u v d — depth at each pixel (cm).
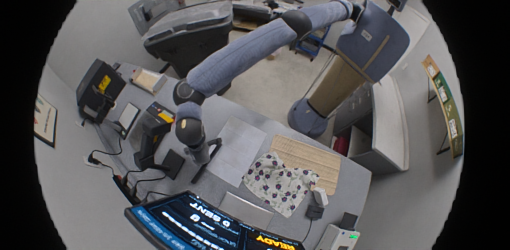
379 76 48.8
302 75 194.9
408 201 37.7
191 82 27.2
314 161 60.6
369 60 47.4
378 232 52.0
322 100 130.7
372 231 59.4
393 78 90.9
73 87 43.6
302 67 201.6
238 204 53.1
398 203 48.0
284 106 173.8
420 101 45.7
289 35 31.7
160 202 25.8
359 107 104.0
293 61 205.7
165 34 71.9
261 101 175.5
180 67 112.0
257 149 62.7
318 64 207.7
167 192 54.2
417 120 50.2
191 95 28.0
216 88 31.0
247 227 37.4
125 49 101.0
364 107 94.6
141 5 75.5
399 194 51.6
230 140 63.9
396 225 37.4
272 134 65.4
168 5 113.5
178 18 65.4
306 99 157.6
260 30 29.2
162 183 55.6
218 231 27.9
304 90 184.4
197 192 55.3
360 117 100.4
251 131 65.6
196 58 105.9
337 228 41.4
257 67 197.0
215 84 29.7
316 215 48.9
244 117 68.1
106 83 57.4
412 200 33.7
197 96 29.1
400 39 22.9
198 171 56.3
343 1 31.2
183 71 118.4
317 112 149.2
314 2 147.5
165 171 56.0
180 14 73.4
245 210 52.2
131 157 58.8
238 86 183.2
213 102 70.9
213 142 43.8
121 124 63.8
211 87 29.7
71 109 32.1
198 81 27.5
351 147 104.6
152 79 76.6
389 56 35.7
